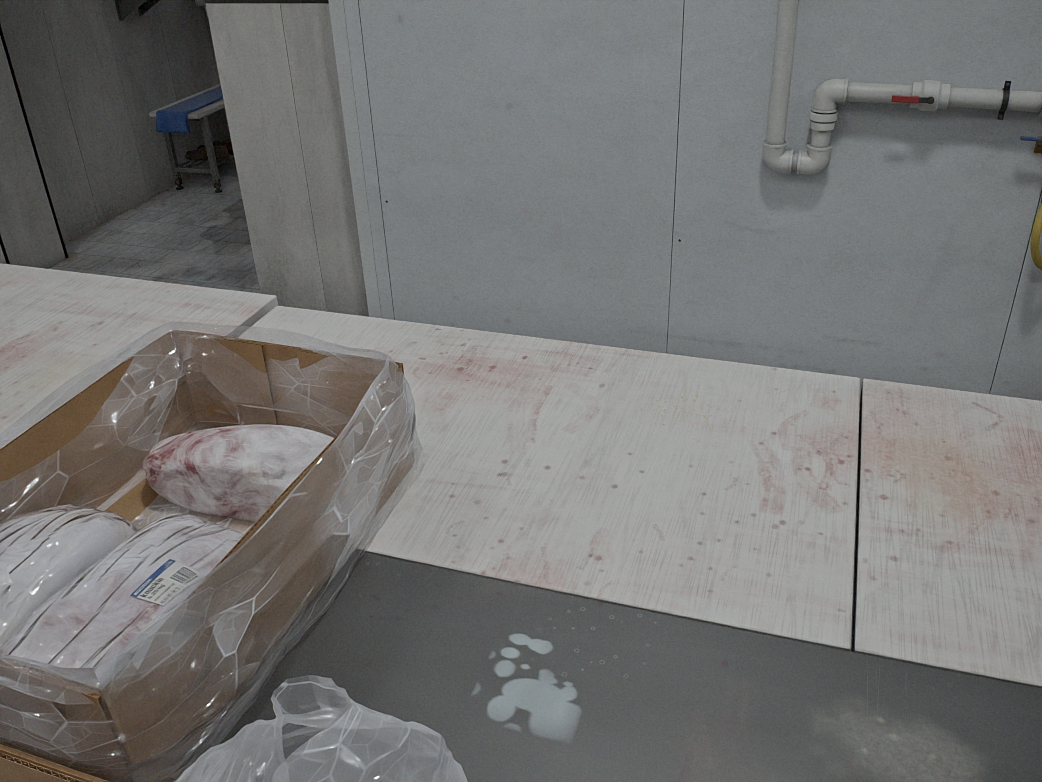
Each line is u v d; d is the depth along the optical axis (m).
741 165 2.643
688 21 2.491
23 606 0.918
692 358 1.531
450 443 1.342
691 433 1.341
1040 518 1.146
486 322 3.199
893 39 2.350
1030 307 2.577
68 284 1.899
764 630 1.005
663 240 2.837
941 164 2.465
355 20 2.795
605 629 1.016
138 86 4.794
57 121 4.314
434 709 0.930
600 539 1.147
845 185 2.576
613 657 0.980
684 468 1.268
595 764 0.867
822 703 0.916
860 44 2.381
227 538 0.996
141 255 4.295
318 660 0.991
